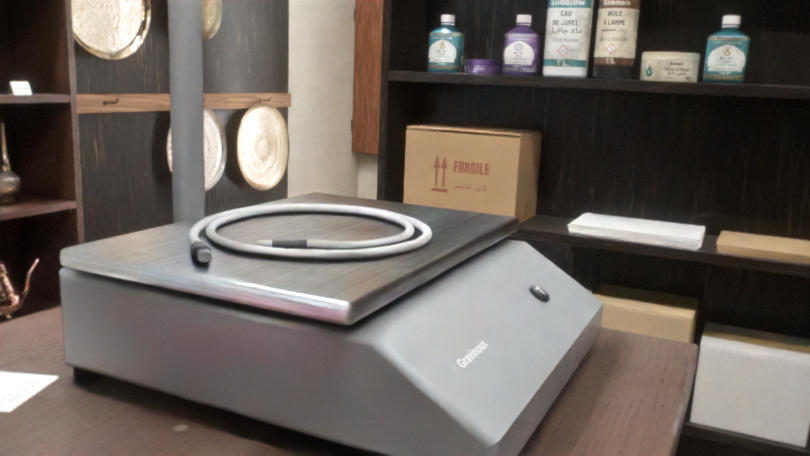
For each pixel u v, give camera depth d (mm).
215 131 2909
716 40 1401
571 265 1725
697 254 1415
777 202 1511
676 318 1469
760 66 1482
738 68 1394
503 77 1523
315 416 435
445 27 1643
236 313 449
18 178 2026
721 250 1411
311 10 3468
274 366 442
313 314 410
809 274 1336
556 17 1517
